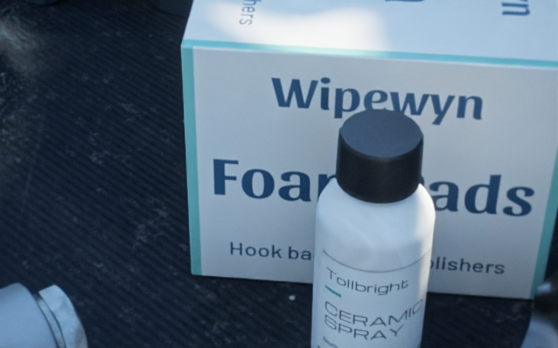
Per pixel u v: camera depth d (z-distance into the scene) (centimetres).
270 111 45.3
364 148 37.5
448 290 49.9
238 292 50.2
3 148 57.3
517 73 43.3
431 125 45.0
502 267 48.9
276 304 49.7
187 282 50.6
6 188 55.1
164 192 55.0
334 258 39.6
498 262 48.7
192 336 48.3
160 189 55.1
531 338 37.3
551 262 51.7
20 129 58.4
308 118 45.3
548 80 43.3
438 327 48.7
